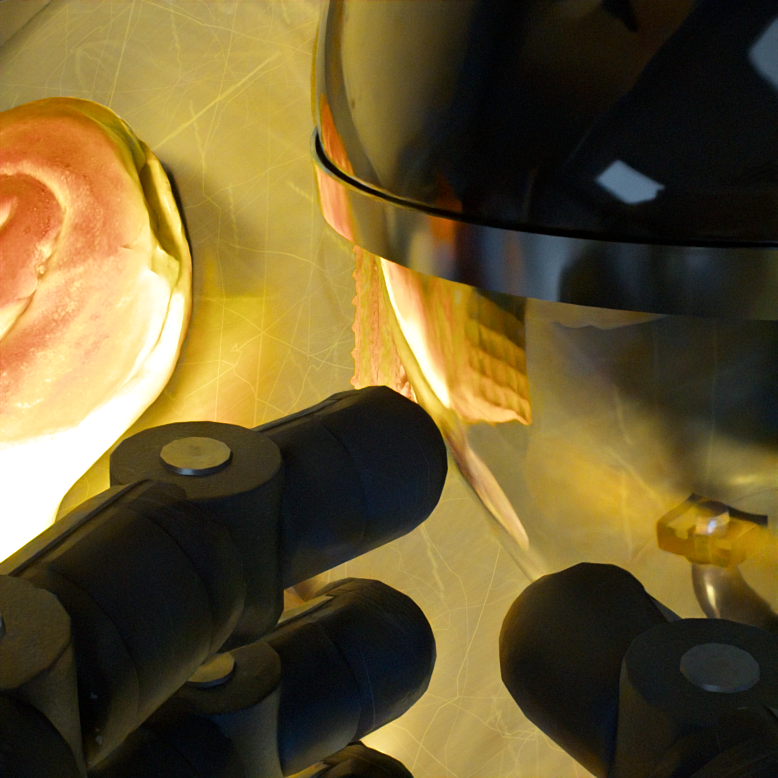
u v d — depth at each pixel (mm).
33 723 101
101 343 368
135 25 436
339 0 194
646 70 151
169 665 120
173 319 383
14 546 377
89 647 112
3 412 364
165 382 385
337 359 366
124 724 116
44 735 101
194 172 407
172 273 380
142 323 374
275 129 396
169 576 122
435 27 170
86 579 117
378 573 344
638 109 152
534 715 159
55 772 100
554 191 161
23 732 99
